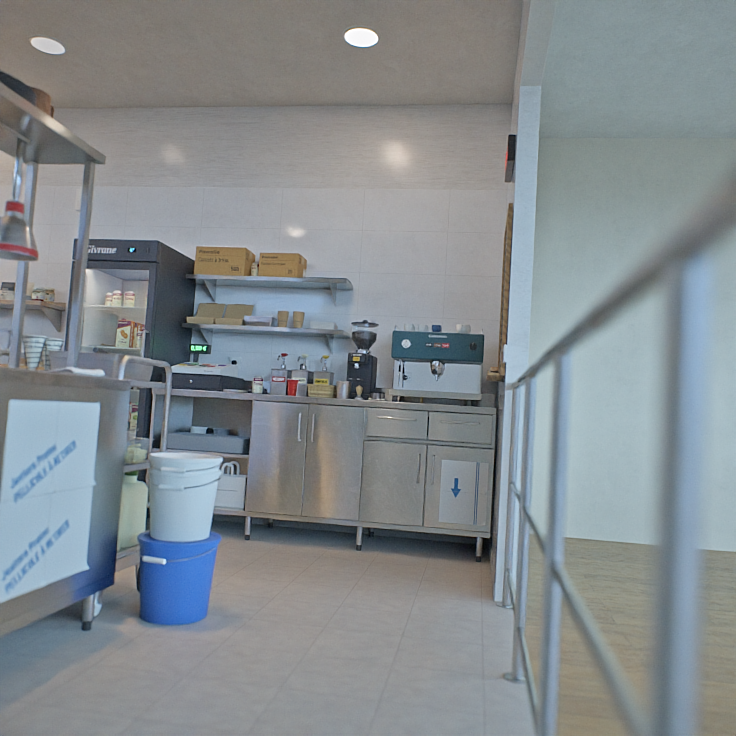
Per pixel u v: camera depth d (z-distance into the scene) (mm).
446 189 4766
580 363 5120
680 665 549
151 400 4389
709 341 4990
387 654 2387
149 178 5120
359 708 1942
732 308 4982
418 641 2542
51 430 2090
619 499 5008
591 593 3419
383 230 4811
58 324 5111
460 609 2995
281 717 1857
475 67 4275
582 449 5073
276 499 4146
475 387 4253
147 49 4302
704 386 568
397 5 3673
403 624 2735
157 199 5095
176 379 4379
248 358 4896
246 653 2314
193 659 2232
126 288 5016
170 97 4969
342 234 4855
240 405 4854
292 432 4161
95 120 5225
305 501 4118
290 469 4146
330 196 4889
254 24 3942
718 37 3787
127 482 2864
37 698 1881
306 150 4945
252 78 4601
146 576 2575
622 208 5154
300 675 2154
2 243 2298
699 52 3949
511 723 1906
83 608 2440
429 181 4788
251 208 4975
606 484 5029
